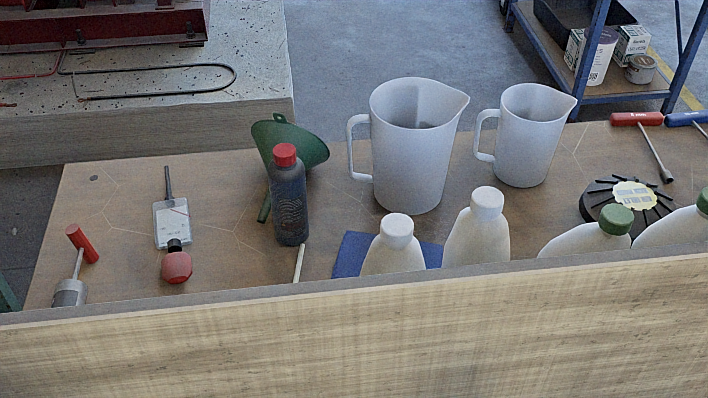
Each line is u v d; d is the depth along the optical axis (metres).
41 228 2.273
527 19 3.011
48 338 0.598
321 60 3.056
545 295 0.650
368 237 1.038
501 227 0.755
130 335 0.610
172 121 2.453
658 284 0.662
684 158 1.209
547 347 0.718
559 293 0.651
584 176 1.173
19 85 2.509
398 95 1.077
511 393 0.780
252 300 0.601
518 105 1.143
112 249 1.047
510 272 0.622
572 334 0.706
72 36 2.688
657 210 1.016
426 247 1.022
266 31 2.804
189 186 1.154
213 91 2.479
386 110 1.083
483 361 0.722
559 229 1.078
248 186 1.154
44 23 2.635
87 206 1.118
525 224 1.086
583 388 0.794
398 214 0.720
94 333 0.602
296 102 2.813
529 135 1.059
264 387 0.702
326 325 0.639
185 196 1.136
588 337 0.715
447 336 0.679
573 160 1.205
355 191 1.145
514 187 1.152
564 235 0.798
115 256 1.036
